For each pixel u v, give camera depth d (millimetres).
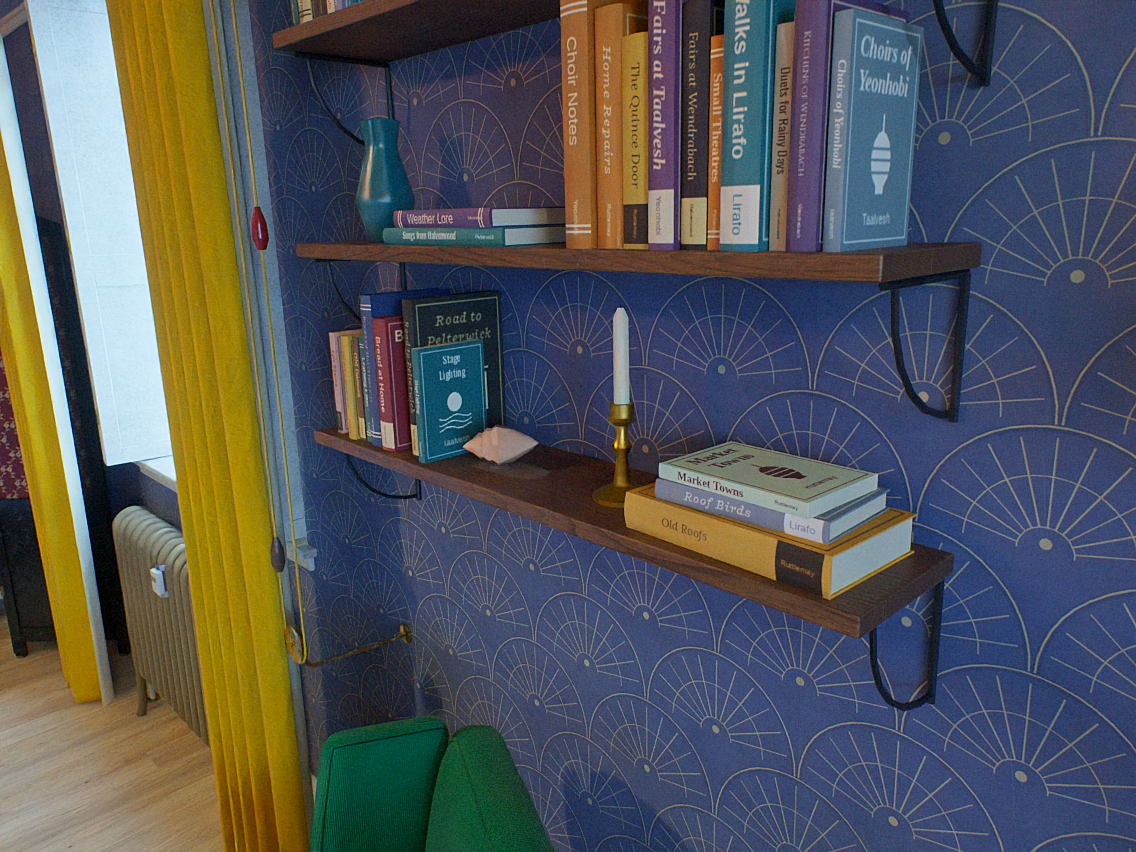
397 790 1339
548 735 1532
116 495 3348
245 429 1602
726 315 1080
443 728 1384
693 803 1289
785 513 862
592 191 956
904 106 795
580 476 1218
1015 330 836
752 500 885
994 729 926
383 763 1318
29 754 2777
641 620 1299
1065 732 873
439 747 1368
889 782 1034
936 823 998
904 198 825
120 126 2703
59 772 2680
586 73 925
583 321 1271
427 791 1367
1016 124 803
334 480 1966
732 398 1097
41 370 2771
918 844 1021
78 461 3191
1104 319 780
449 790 1241
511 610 1545
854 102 733
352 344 1415
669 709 1290
